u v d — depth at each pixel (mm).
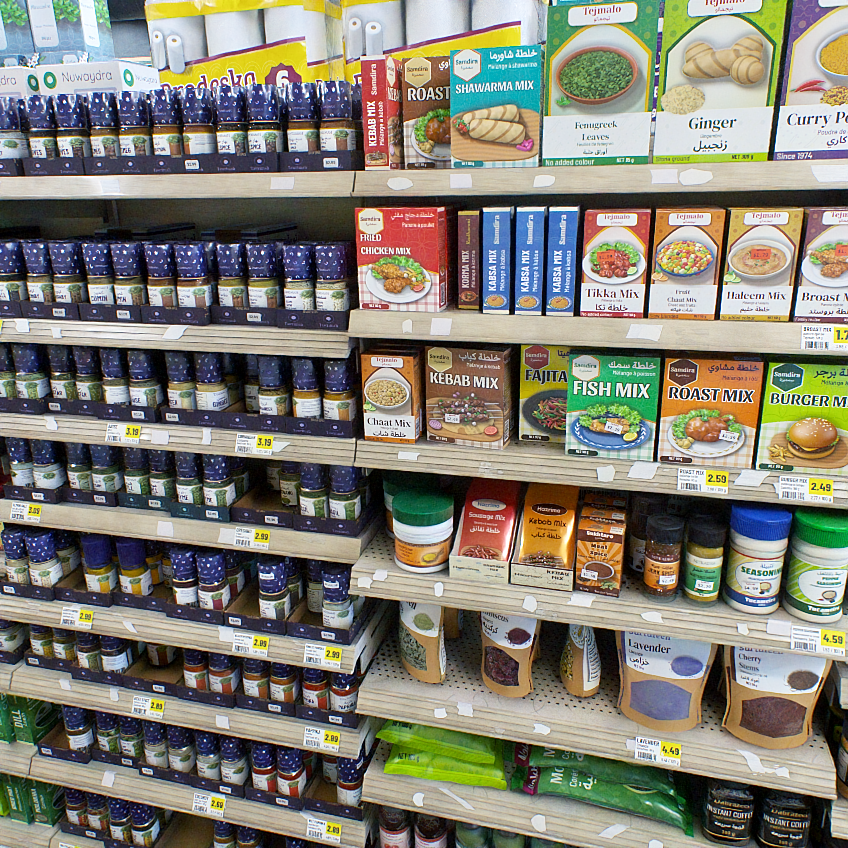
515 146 961
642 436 990
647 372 962
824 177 870
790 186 872
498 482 1144
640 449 996
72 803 1496
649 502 1013
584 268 938
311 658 1167
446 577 1075
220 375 1161
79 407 1234
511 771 1231
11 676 1380
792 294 909
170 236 1367
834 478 932
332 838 1276
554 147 950
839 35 837
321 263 1042
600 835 1130
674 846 1104
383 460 1081
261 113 1044
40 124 1143
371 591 1096
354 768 1262
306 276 1062
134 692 1316
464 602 1060
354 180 1025
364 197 1056
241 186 1063
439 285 999
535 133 950
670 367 951
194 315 1106
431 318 1003
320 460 1098
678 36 878
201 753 1334
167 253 1104
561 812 1152
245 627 1207
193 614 1229
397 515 1074
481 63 941
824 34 841
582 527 1006
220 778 1358
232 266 1091
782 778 1015
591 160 943
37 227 1564
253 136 1055
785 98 869
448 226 1024
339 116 1025
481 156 977
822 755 1025
